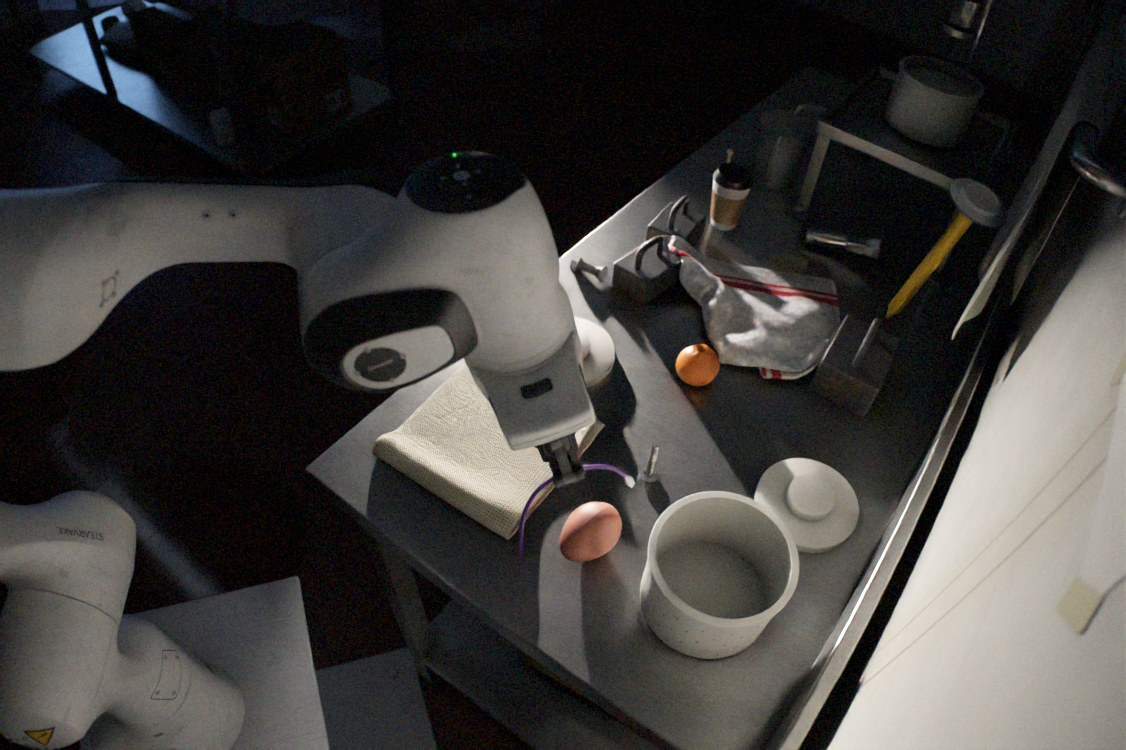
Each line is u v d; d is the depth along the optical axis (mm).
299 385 2017
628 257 1094
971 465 745
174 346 2093
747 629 685
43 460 1795
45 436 1847
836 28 3855
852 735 540
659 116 3093
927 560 689
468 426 922
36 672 502
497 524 825
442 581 796
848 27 3807
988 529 516
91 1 4150
